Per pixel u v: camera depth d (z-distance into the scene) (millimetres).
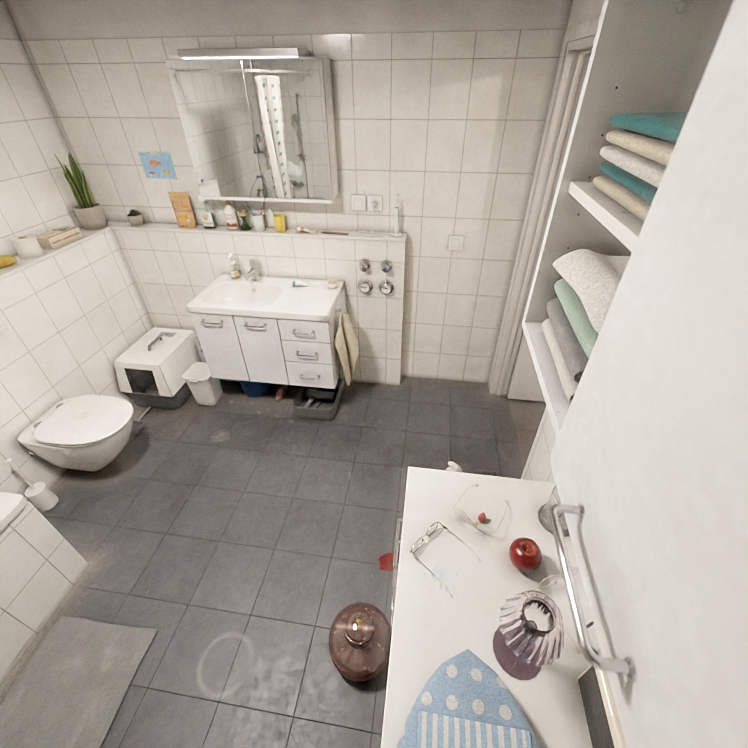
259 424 2648
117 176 2433
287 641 1627
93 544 1972
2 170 2025
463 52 1831
